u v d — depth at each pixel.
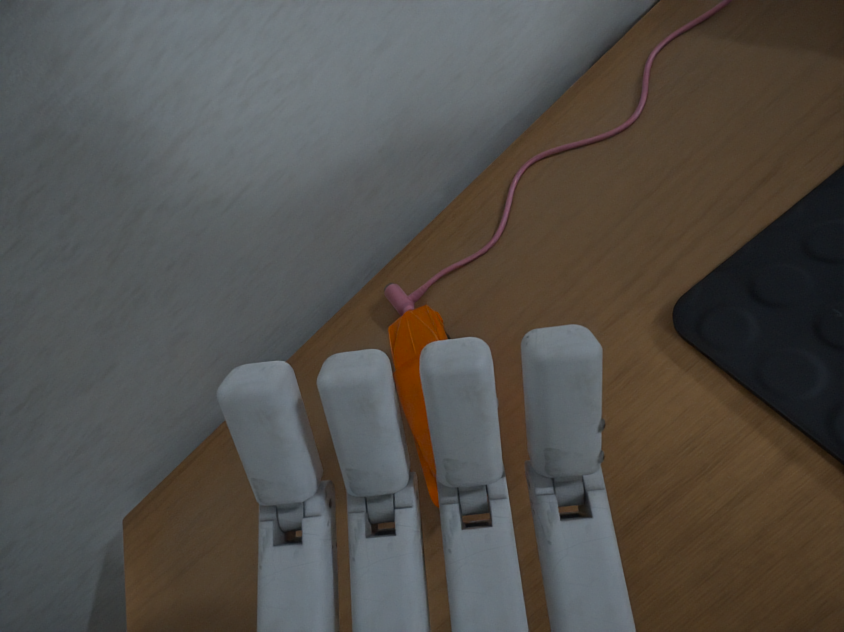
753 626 0.128
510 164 0.263
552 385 0.082
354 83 0.223
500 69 0.258
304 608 0.091
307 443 0.095
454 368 0.082
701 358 0.166
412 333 0.208
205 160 0.211
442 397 0.083
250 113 0.209
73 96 0.175
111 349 0.242
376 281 0.276
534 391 0.084
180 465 0.290
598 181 0.226
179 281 0.239
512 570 0.089
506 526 0.092
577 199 0.227
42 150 0.180
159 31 0.177
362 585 0.091
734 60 0.218
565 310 0.203
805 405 0.141
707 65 0.225
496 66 0.255
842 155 0.174
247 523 0.239
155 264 0.228
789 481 0.138
